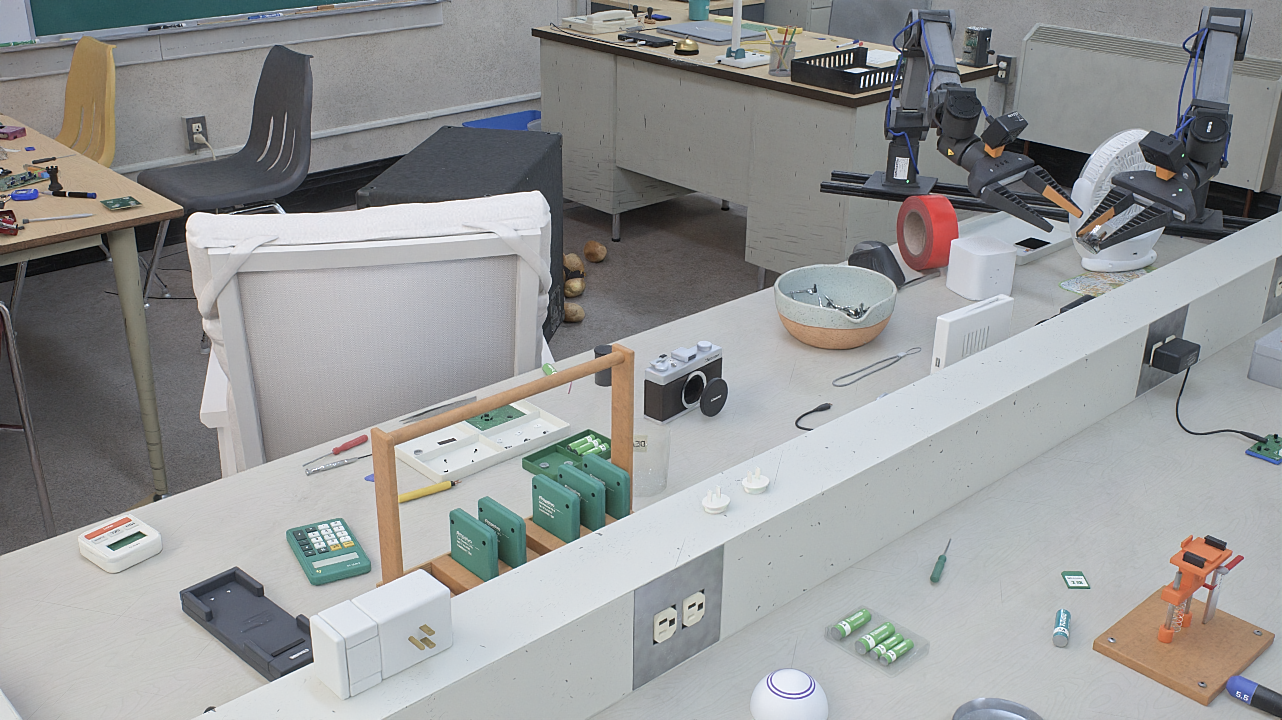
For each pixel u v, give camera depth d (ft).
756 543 4.253
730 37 14.607
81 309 13.491
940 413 4.996
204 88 15.115
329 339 6.755
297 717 3.329
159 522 4.937
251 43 15.290
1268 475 5.384
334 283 6.522
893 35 15.780
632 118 14.751
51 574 4.606
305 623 4.212
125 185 9.363
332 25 15.937
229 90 15.333
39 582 4.559
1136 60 16.537
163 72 14.723
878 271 7.314
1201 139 6.731
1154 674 4.122
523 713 3.708
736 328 6.775
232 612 4.326
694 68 13.595
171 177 12.815
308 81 12.617
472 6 17.311
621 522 4.229
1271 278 6.777
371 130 16.839
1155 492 5.242
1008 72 18.200
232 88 15.351
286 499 5.106
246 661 4.138
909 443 4.764
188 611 4.360
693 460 5.443
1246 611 4.486
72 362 12.264
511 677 3.623
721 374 5.977
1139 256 7.620
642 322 13.351
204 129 15.118
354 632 3.341
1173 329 6.091
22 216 8.673
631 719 3.928
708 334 6.697
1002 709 3.969
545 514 4.527
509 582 3.903
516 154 11.154
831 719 3.940
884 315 6.430
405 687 3.444
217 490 5.165
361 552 4.688
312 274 6.456
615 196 15.344
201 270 6.342
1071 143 17.524
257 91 13.338
